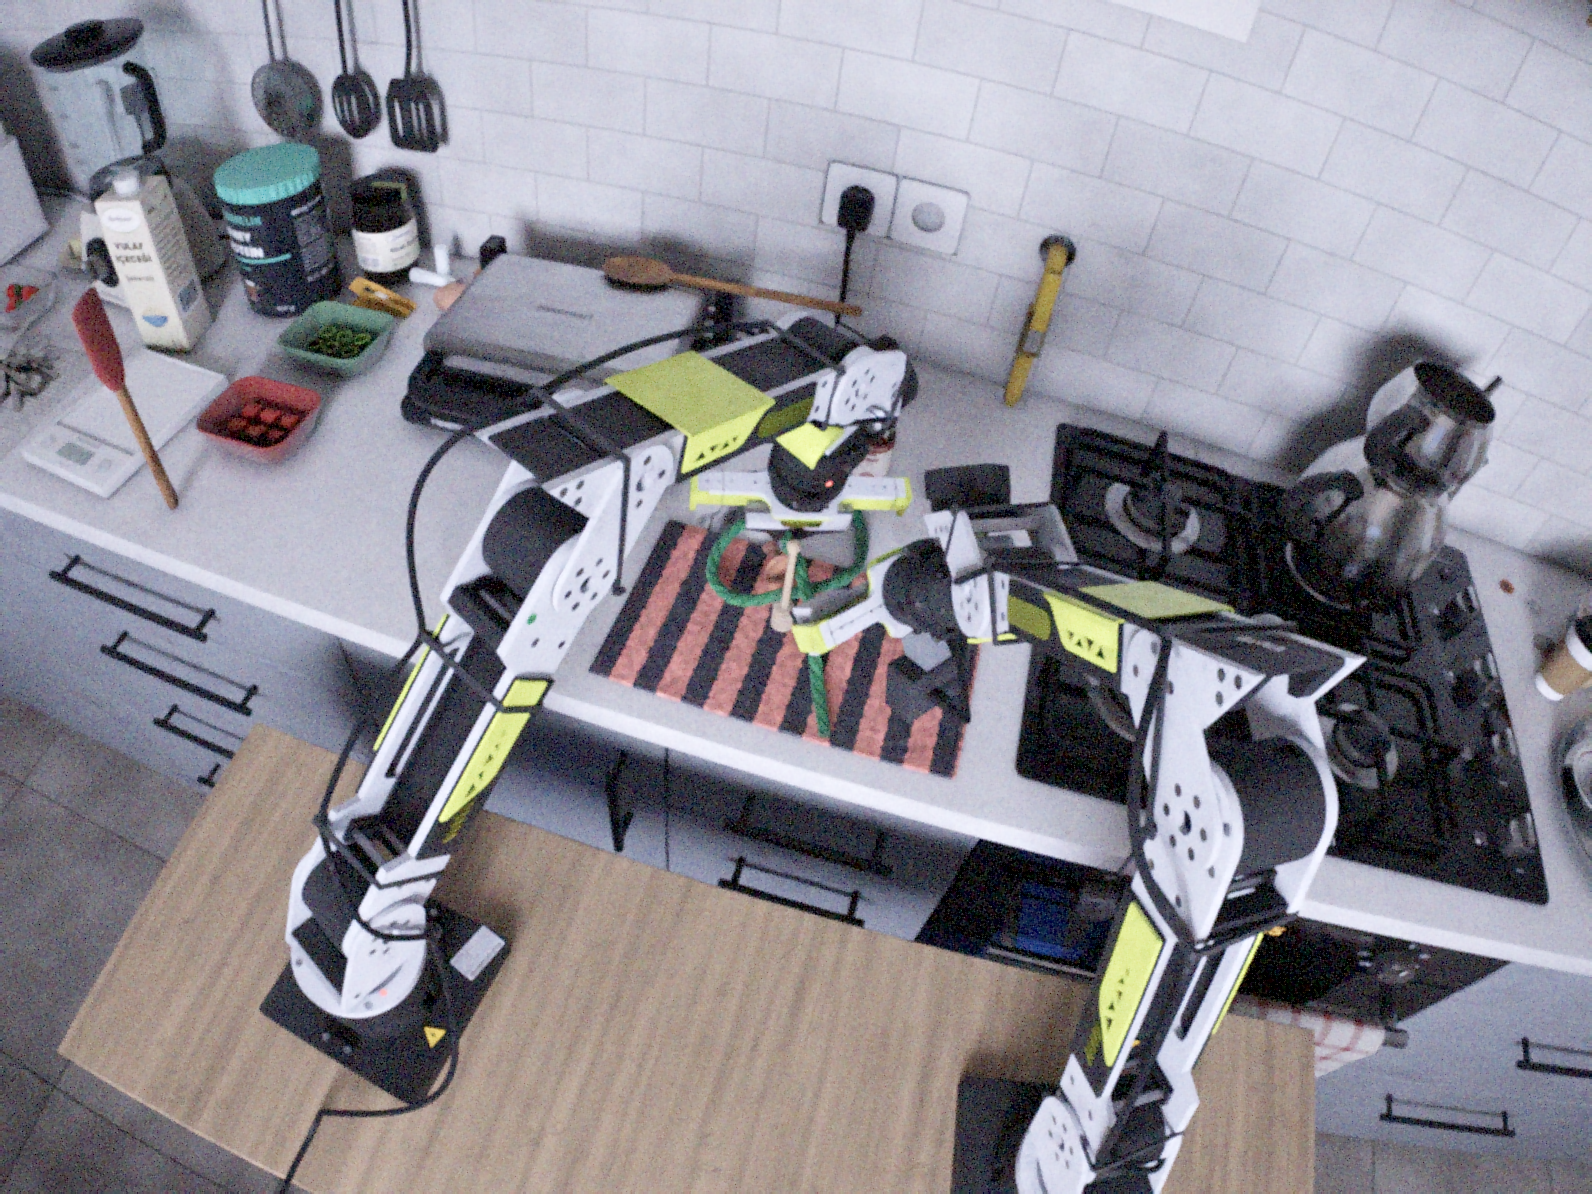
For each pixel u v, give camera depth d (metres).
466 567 0.500
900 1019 0.664
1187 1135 0.617
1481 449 0.793
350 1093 0.573
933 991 0.681
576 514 0.502
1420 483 0.832
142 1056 0.556
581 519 0.499
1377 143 0.818
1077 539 0.992
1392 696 0.899
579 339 0.934
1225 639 0.392
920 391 1.137
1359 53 0.762
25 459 0.897
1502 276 0.866
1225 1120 0.626
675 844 1.006
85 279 1.135
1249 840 0.350
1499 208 0.816
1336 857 0.768
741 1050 0.636
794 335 0.631
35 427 0.932
